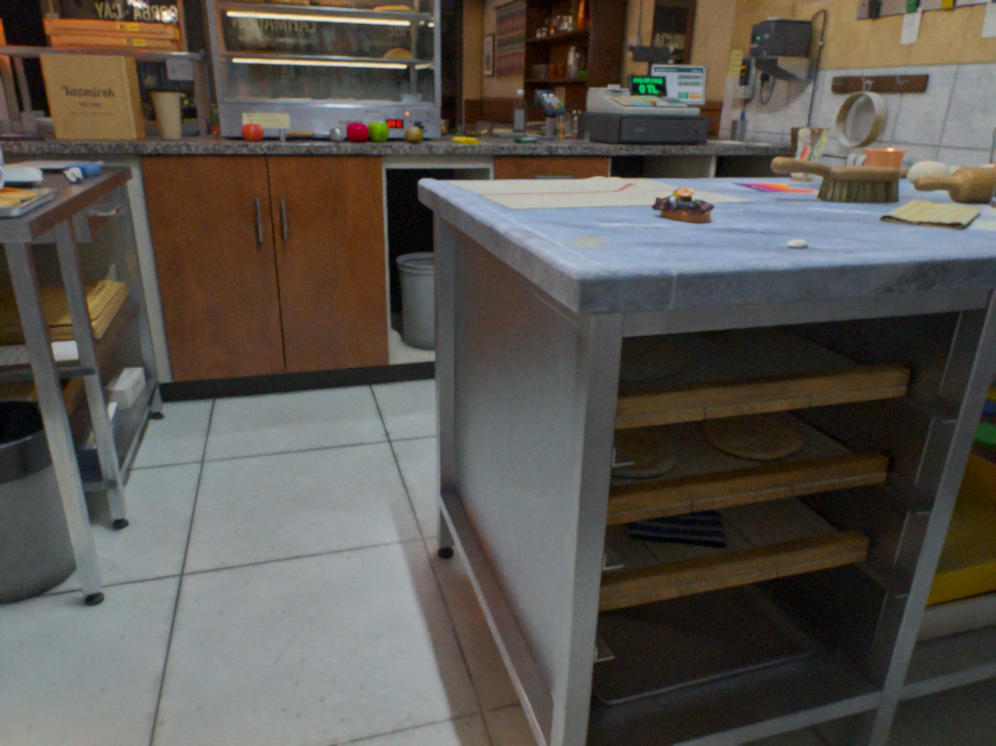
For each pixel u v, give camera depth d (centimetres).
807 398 102.9
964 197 138.1
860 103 276.7
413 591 170.6
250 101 252.3
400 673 146.3
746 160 343.5
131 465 224.7
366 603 166.2
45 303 210.1
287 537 190.2
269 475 220.8
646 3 425.2
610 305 75.3
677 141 289.0
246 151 241.0
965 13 232.3
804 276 81.3
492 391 135.1
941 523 107.6
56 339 190.4
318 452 235.8
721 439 120.5
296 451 236.3
